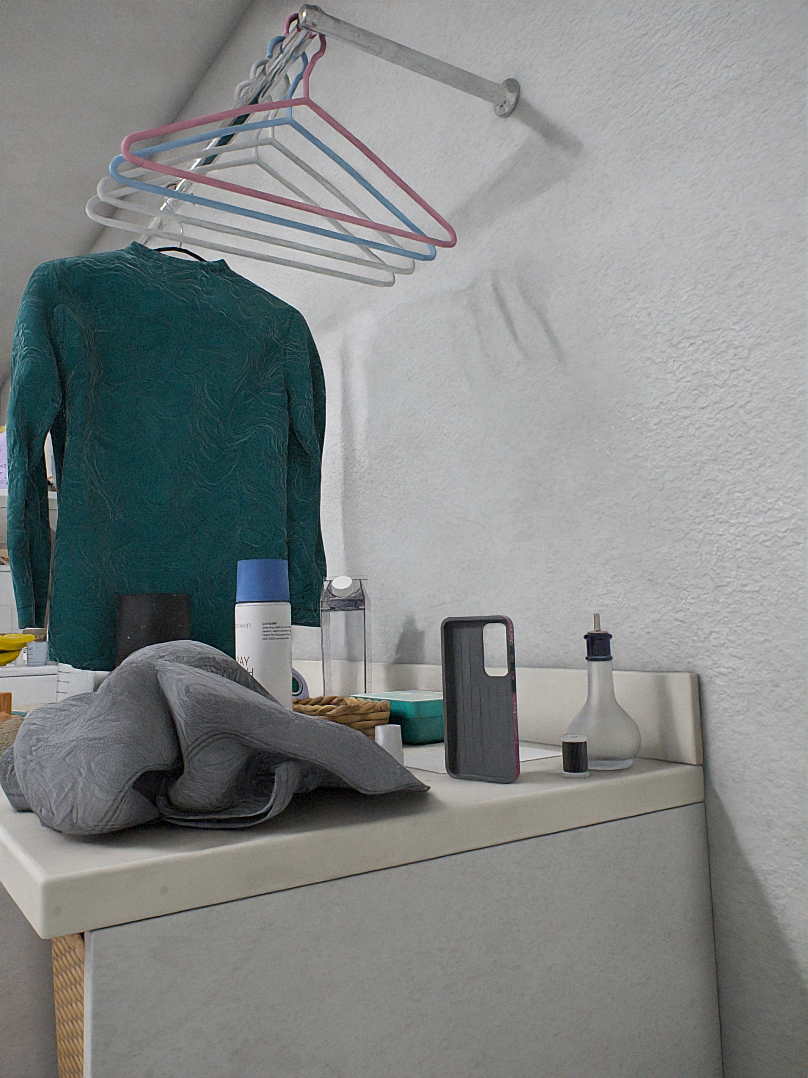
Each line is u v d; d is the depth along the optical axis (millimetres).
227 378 1373
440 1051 656
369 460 1416
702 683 860
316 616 1401
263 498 1371
